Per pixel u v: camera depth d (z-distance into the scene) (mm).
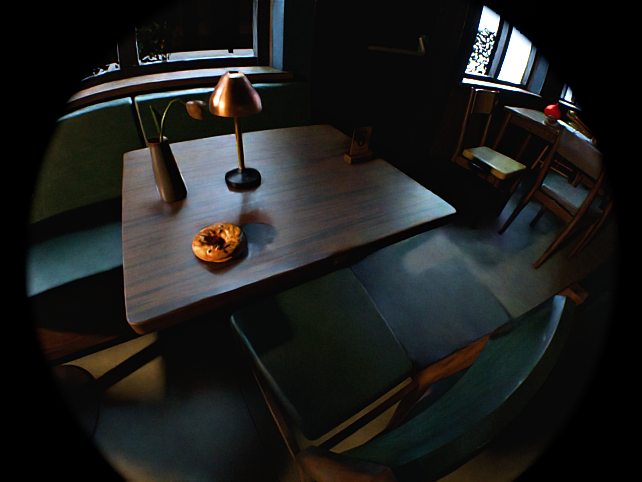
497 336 399
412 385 643
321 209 561
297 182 632
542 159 3250
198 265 416
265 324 672
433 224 585
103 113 745
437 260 1598
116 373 936
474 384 300
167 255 424
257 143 776
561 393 1029
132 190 549
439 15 1366
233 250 419
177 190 520
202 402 915
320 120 1526
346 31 1235
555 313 292
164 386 934
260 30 1012
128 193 540
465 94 1677
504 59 1829
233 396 945
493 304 1387
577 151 1226
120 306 863
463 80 1636
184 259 422
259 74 988
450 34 1378
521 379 225
